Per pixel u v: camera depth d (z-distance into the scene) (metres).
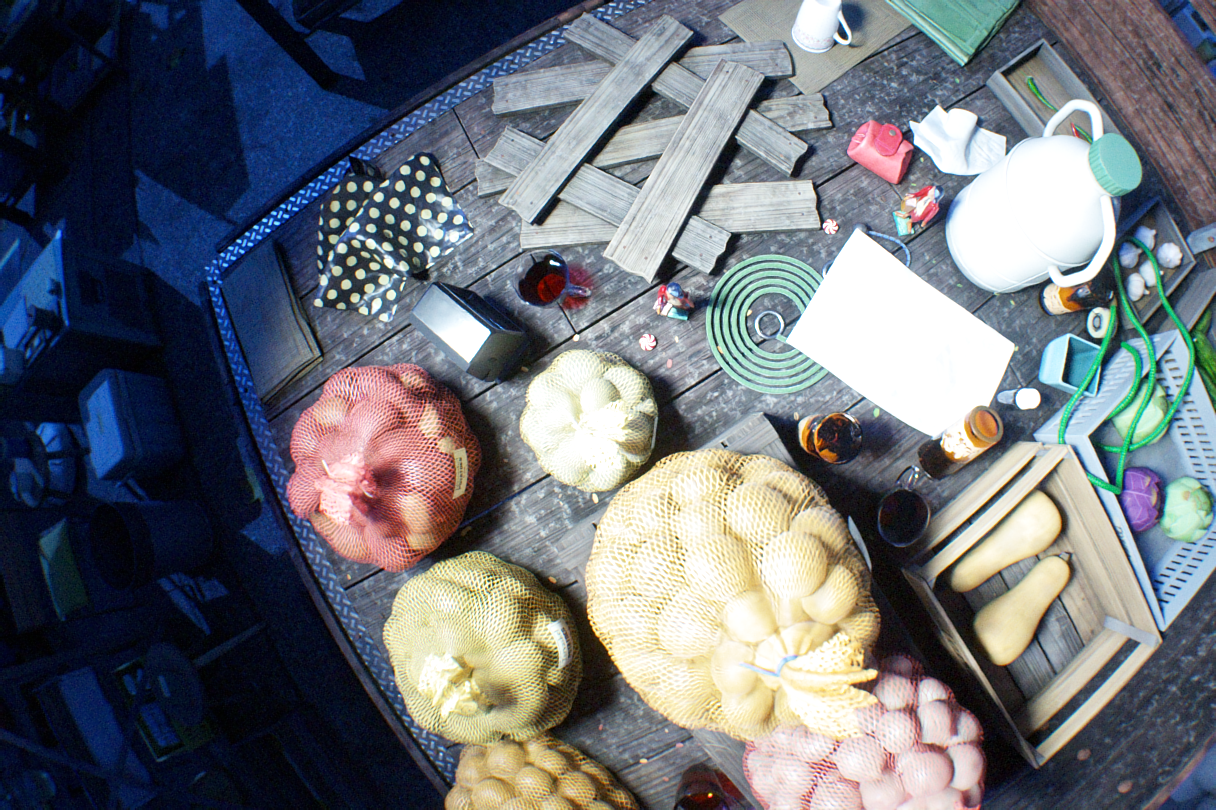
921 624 0.739
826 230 0.877
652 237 0.825
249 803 1.130
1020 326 0.848
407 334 0.848
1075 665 0.677
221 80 1.929
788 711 0.399
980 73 0.961
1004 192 0.680
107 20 1.924
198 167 1.828
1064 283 0.639
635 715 0.711
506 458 0.805
